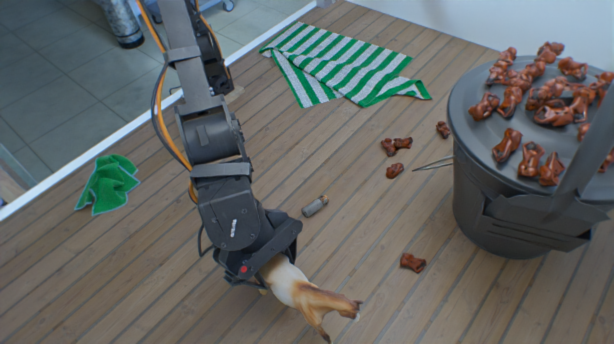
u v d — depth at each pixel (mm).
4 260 765
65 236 791
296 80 1054
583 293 647
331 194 811
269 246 534
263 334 643
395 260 709
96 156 928
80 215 822
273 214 570
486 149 534
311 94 1013
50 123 2439
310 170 855
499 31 1043
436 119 927
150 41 2957
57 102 2568
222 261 543
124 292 706
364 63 1080
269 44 1172
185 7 504
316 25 1222
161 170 886
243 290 693
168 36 498
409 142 875
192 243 761
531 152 490
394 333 629
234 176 492
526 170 486
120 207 828
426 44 1119
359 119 945
